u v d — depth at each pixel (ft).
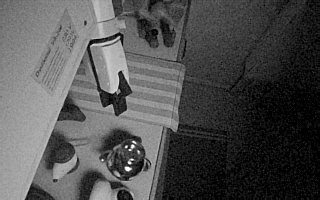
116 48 1.306
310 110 5.007
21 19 0.551
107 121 2.305
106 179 2.072
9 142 0.600
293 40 3.167
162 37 2.806
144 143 2.239
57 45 0.747
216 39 4.170
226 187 4.805
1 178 0.594
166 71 2.588
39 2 0.607
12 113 0.589
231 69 4.995
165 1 2.981
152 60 2.635
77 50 0.911
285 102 5.782
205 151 5.084
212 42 4.272
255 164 5.056
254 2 3.247
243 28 3.773
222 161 5.017
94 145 2.193
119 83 1.412
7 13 0.502
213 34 4.061
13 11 0.519
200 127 5.315
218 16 3.639
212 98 5.675
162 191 4.681
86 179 2.058
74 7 0.810
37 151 0.755
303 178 4.999
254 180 4.907
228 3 3.359
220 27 3.861
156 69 2.593
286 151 5.235
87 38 0.978
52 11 0.678
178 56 2.704
